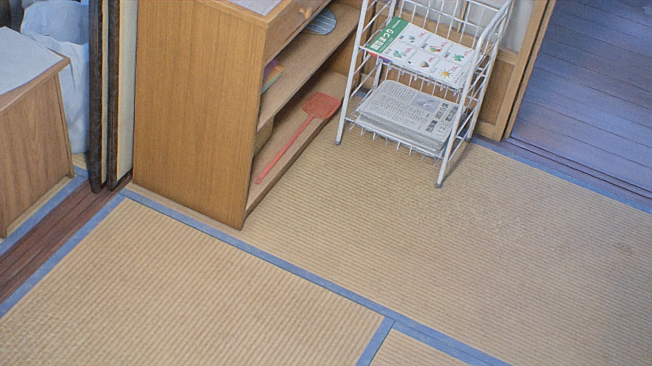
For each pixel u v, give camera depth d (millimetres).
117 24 3003
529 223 3576
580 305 3328
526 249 3480
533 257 3457
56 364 2883
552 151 3885
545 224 3584
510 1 3443
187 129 3199
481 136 3891
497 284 3342
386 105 3687
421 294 3262
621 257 3517
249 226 3373
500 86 3757
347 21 3668
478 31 3693
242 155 3159
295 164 3627
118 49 3065
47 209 3302
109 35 3026
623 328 3282
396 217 3503
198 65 3037
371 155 3721
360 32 3433
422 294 3263
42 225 3255
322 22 3635
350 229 3429
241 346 3014
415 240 3435
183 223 3342
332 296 3203
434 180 3670
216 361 2963
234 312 3102
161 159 3322
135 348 2957
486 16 3648
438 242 3444
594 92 4201
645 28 4606
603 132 4014
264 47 2900
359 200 3539
